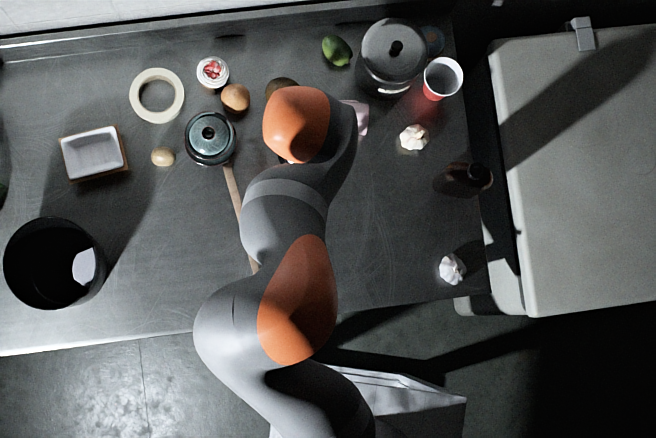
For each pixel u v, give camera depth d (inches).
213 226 72.68
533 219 74.46
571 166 75.19
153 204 72.57
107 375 103.74
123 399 103.55
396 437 69.85
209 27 71.51
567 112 75.70
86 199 72.26
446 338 106.79
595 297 74.05
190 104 73.69
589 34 76.42
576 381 107.21
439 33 74.00
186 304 71.83
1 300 70.90
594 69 76.29
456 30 84.97
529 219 74.43
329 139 58.95
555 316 107.94
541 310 73.64
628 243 74.76
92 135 71.14
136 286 71.74
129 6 67.52
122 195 72.49
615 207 75.04
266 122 58.40
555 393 106.89
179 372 104.32
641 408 107.35
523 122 75.34
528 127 75.32
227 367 50.45
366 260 73.18
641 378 107.77
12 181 72.04
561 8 82.08
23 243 68.19
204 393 104.23
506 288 80.76
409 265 73.36
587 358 107.62
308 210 53.59
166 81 73.77
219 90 73.97
